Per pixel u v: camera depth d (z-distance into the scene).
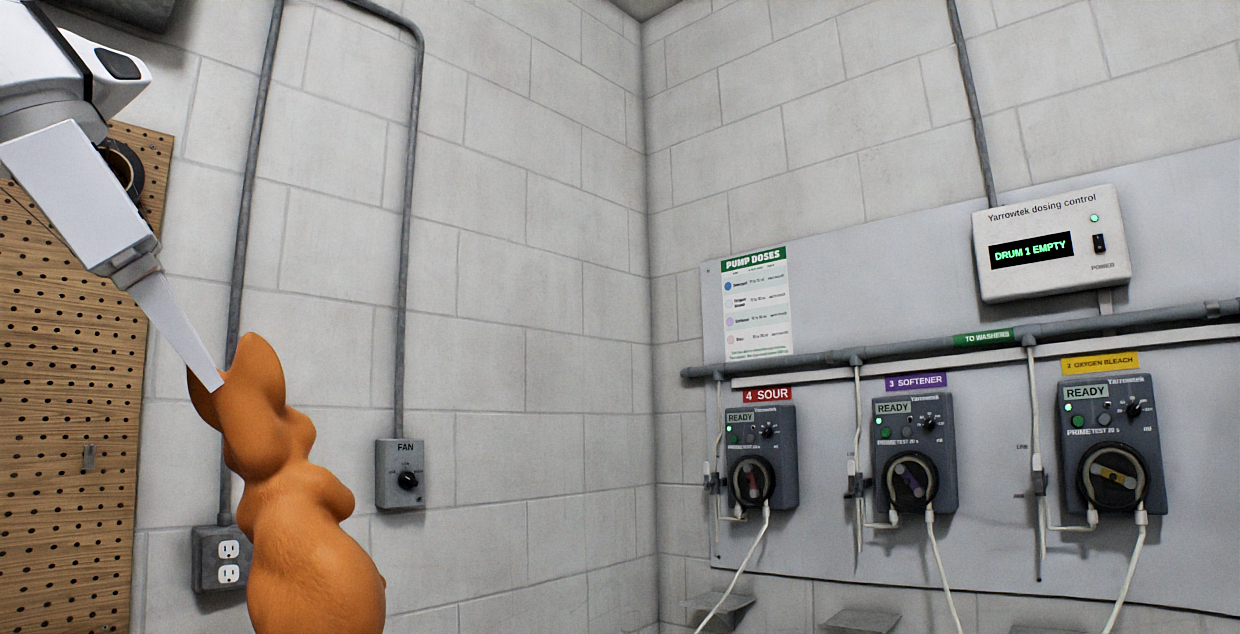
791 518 1.478
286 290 1.046
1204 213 0.948
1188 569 0.913
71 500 0.735
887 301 1.374
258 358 0.391
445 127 1.369
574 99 1.731
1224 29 0.956
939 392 1.193
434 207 1.324
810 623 1.416
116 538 0.769
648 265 1.901
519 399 1.445
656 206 1.913
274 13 1.043
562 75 1.703
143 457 0.827
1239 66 0.939
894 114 1.408
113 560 0.762
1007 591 1.114
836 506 1.402
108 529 0.763
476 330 1.374
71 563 0.725
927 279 1.312
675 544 1.724
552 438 1.509
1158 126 1.014
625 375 1.752
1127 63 1.056
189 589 0.849
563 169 1.660
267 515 0.385
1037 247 1.091
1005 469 1.152
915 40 1.380
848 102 1.497
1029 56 1.190
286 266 1.051
